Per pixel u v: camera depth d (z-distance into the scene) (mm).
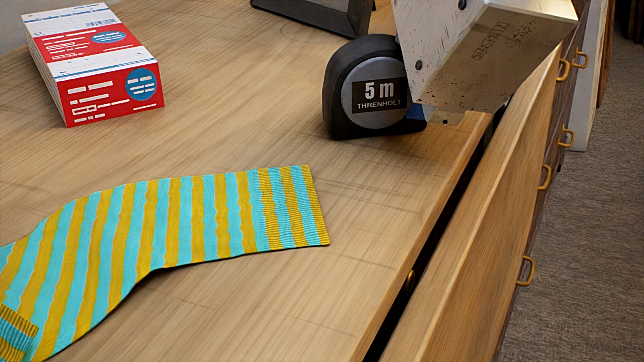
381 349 1165
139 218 419
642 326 1393
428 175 458
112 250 382
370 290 362
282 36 690
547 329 1391
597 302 1455
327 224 413
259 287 366
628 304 1448
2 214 431
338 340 332
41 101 572
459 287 425
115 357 326
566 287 1498
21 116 549
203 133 517
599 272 1538
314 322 343
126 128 527
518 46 399
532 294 1481
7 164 484
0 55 663
